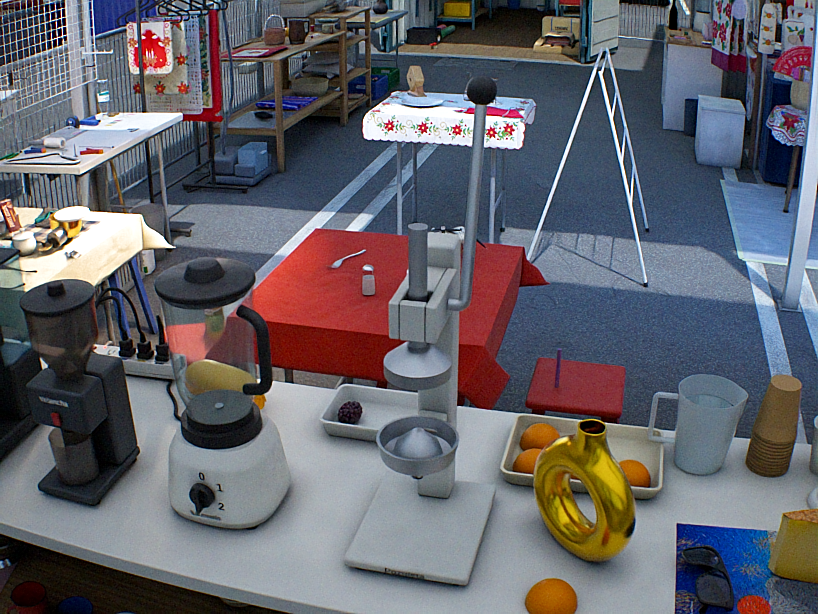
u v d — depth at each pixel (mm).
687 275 4489
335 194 5654
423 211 5349
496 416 1627
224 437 1287
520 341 3841
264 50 6124
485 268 2709
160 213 4589
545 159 6391
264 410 1646
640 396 3415
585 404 2515
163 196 4669
